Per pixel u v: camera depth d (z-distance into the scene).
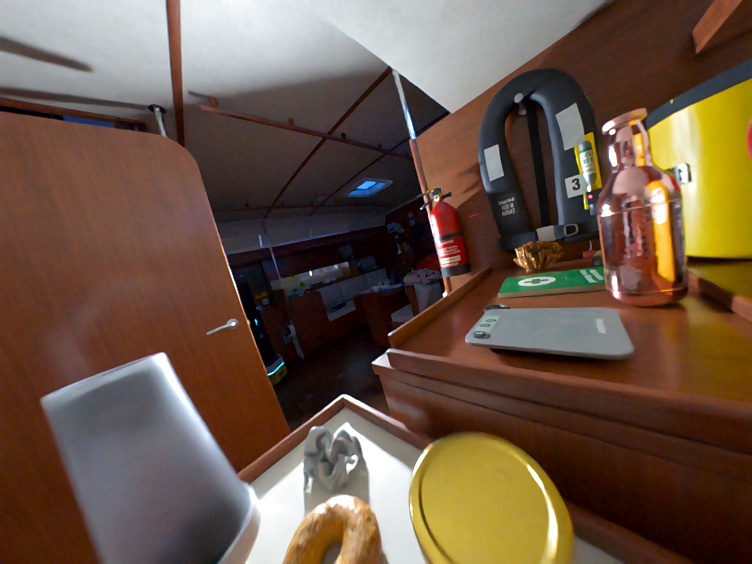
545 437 0.169
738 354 0.152
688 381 0.145
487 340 0.264
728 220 0.301
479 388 0.204
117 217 0.671
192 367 0.779
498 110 0.606
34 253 0.543
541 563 0.074
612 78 0.475
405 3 0.355
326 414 0.344
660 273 0.234
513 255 0.754
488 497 0.101
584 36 0.484
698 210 0.328
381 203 3.688
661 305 0.244
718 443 0.102
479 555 0.081
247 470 0.257
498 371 0.187
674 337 0.192
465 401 0.221
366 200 3.310
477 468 0.117
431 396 0.254
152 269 0.725
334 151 1.658
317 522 0.173
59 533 0.518
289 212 2.776
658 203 0.221
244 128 1.133
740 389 0.128
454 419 0.238
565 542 0.077
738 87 0.263
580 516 0.136
